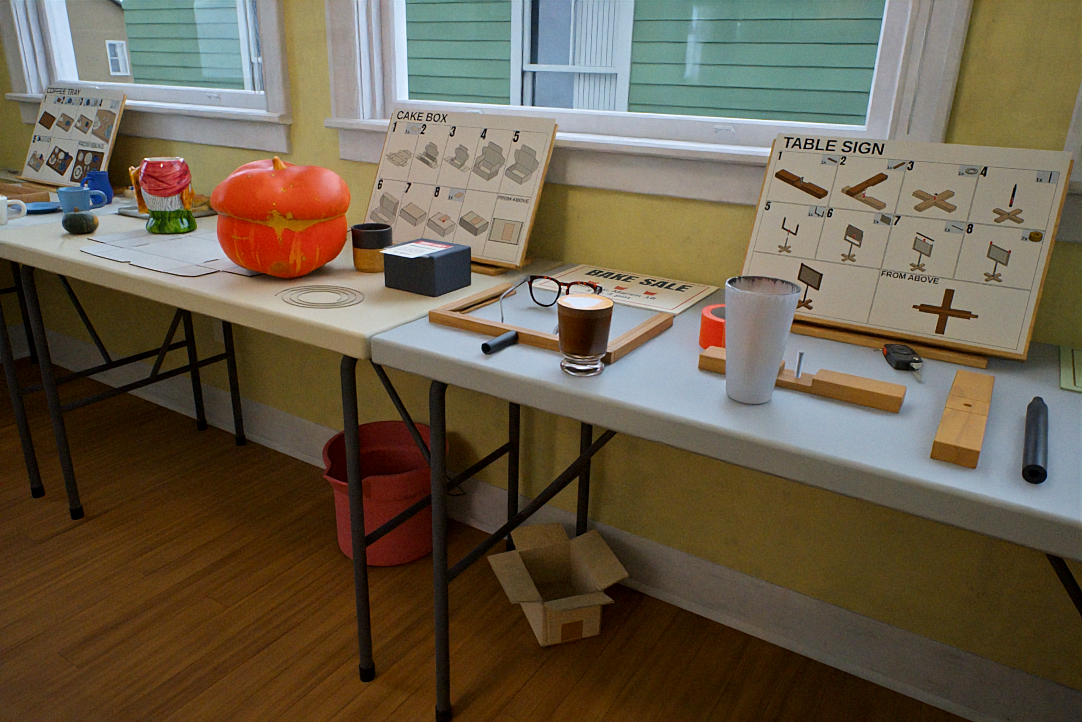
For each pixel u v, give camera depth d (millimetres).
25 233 1776
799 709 1471
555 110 1648
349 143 1880
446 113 1654
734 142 1464
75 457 2317
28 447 2051
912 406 975
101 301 2734
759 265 1292
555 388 1012
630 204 1549
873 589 1508
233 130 2089
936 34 1182
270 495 2144
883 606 1507
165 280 1433
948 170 1176
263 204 1350
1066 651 1352
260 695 1468
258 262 1400
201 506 2082
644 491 1730
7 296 2992
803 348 1171
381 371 1616
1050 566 1326
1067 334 1216
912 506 808
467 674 1533
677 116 1515
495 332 1179
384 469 2033
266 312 1285
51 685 1478
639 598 1768
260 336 2308
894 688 1521
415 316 1276
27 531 1952
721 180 1422
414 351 1129
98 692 1465
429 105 1814
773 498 1566
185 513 2048
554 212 1647
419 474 1770
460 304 1277
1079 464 838
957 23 1158
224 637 1613
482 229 1569
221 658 1556
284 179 1389
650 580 1775
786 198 1286
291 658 1561
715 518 1652
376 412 2130
